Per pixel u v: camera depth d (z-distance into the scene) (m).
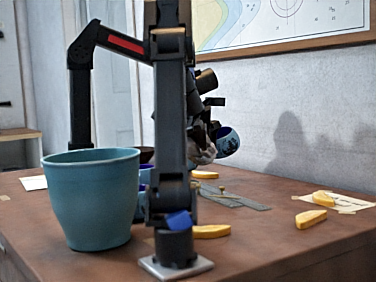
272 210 1.011
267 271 0.724
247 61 1.444
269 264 0.726
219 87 1.583
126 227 0.834
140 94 2.095
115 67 3.040
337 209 0.991
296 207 1.024
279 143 1.363
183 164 0.719
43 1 3.187
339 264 0.835
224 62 1.543
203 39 1.592
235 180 1.331
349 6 1.080
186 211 0.700
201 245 0.817
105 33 1.124
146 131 2.086
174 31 0.775
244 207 1.046
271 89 1.366
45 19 3.195
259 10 1.340
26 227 0.979
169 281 0.672
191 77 1.069
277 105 1.352
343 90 1.148
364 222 0.897
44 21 3.220
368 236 0.858
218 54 1.530
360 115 1.114
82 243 0.809
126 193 0.805
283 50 1.278
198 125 1.060
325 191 1.149
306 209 1.005
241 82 1.480
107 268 0.736
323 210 0.940
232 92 1.525
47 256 0.802
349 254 0.848
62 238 0.895
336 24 1.117
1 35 3.450
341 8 1.100
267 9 1.311
